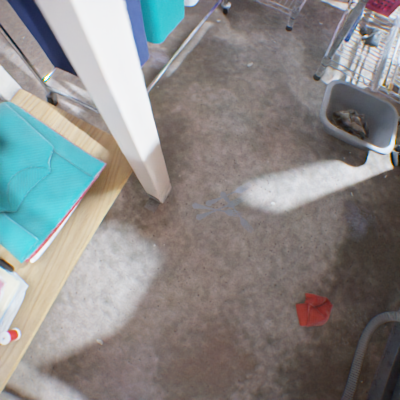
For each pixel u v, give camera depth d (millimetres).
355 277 814
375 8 938
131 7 598
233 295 808
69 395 729
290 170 909
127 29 276
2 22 1120
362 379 732
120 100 344
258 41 1060
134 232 860
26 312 573
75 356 760
